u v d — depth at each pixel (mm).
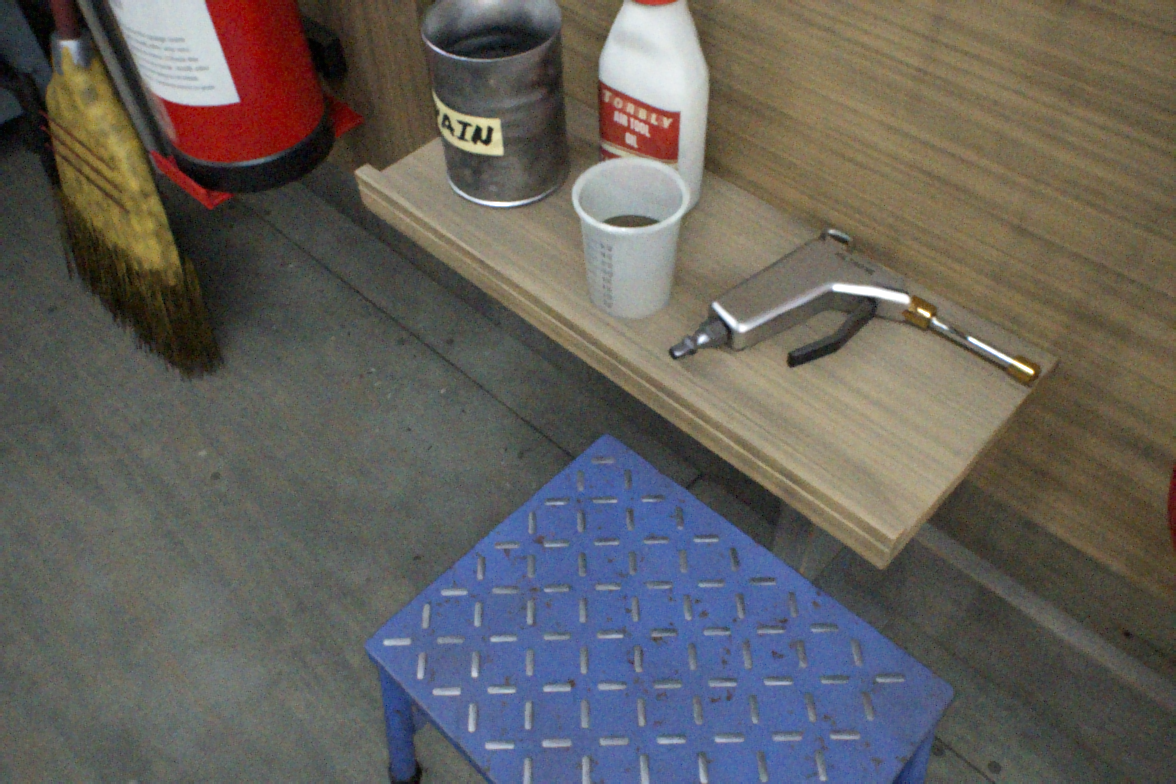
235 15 803
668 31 552
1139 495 580
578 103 731
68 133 1180
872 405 544
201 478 1217
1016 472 639
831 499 495
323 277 1434
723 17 591
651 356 556
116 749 1009
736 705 707
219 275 1444
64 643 1085
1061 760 971
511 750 692
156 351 1353
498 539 800
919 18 502
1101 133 471
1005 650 961
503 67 579
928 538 956
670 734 696
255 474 1218
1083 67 459
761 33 578
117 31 1427
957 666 1034
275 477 1214
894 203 581
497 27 648
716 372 563
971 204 544
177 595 1116
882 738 689
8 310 1412
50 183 1590
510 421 1256
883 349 570
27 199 1566
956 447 525
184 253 1476
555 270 620
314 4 934
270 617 1095
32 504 1201
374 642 747
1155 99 445
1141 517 589
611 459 845
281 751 1001
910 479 513
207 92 841
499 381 1299
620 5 646
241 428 1264
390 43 877
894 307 572
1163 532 584
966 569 935
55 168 1338
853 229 615
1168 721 858
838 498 493
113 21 1416
